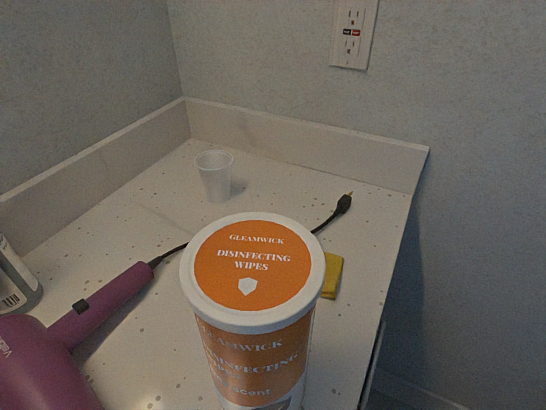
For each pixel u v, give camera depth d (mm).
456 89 507
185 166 713
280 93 652
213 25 631
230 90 703
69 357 338
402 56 515
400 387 1067
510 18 430
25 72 461
